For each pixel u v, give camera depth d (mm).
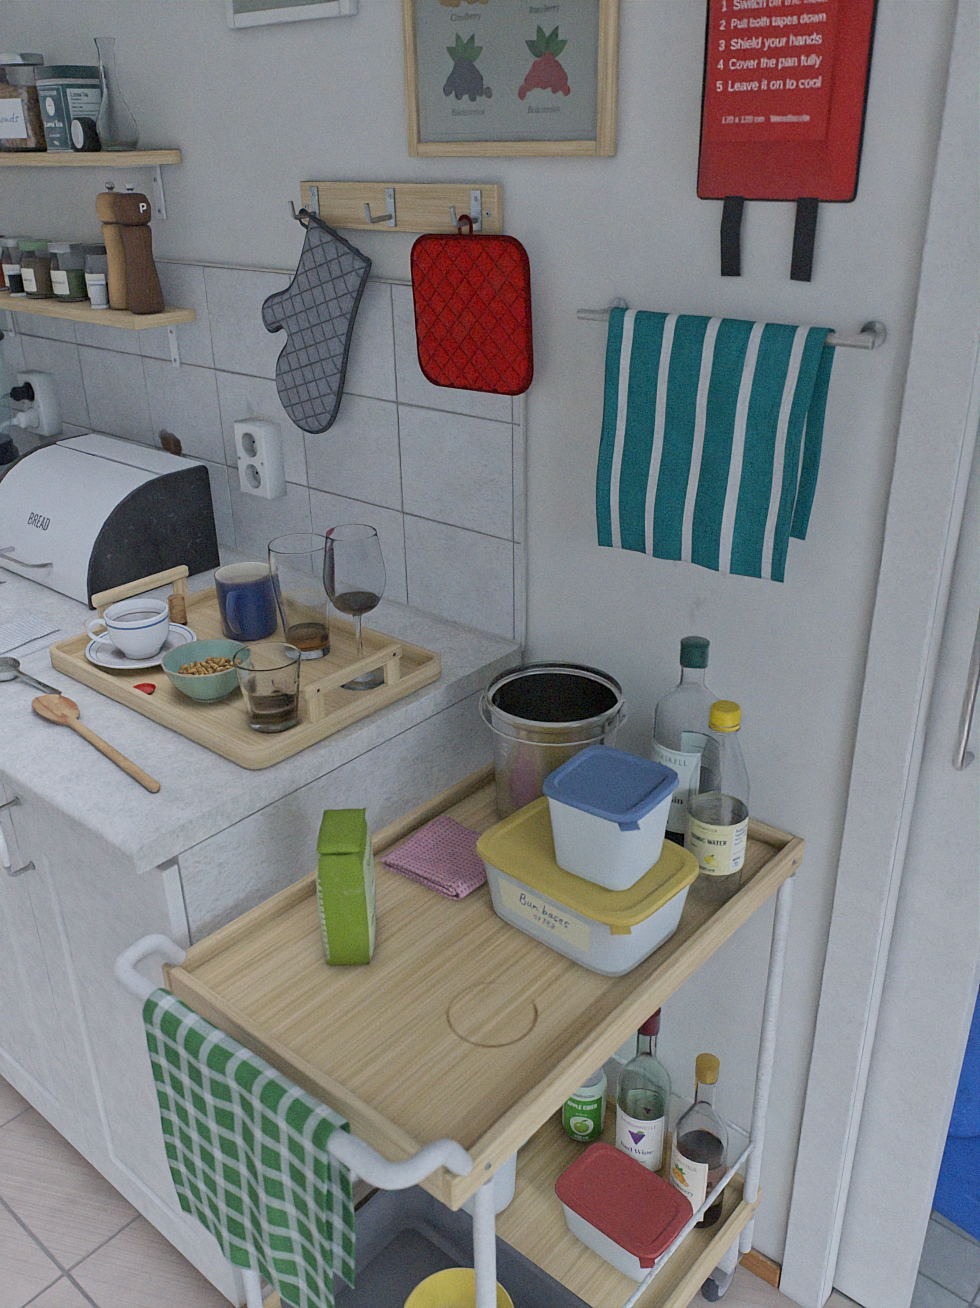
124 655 1521
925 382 1065
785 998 1455
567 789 1125
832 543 1197
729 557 1219
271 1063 1052
